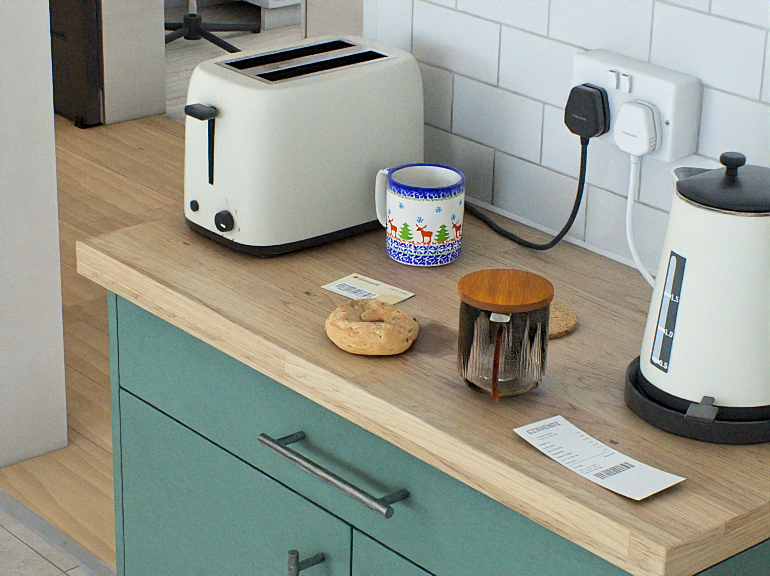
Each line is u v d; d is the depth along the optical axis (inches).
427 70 93.15
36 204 138.26
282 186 84.52
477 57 90.30
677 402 70.83
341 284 83.01
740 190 68.93
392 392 73.53
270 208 84.68
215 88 84.66
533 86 87.96
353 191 87.09
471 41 90.35
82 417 151.30
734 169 70.14
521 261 86.06
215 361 83.75
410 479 75.29
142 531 91.94
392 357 76.43
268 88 83.35
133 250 86.19
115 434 91.73
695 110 80.80
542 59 87.12
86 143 212.15
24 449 144.18
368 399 73.47
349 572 79.90
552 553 69.97
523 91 88.52
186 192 87.81
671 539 63.85
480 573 73.37
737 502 66.26
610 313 80.95
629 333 79.11
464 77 91.29
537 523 70.21
